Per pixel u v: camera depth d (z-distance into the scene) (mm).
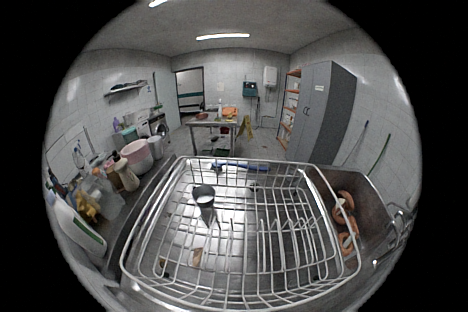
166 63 2269
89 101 596
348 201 433
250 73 2713
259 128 3669
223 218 297
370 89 384
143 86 1734
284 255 189
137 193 333
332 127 1025
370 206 326
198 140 2816
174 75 2722
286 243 231
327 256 173
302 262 182
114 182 302
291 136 1919
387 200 321
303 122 1459
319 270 137
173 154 558
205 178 425
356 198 470
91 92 556
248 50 2229
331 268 141
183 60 2446
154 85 2186
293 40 1214
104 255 115
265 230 267
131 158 343
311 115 1224
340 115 906
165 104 2786
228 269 188
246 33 1320
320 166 488
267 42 1647
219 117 1515
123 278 97
